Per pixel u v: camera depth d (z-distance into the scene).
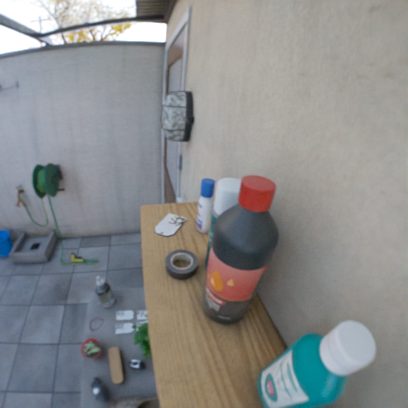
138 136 1.914
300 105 0.210
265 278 0.320
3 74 1.137
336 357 0.100
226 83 0.400
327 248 0.194
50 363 1.073
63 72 1.350
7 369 0.916
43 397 0.858
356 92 0.137
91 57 1.364
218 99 0.454
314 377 0.114
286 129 0.242
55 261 1.935
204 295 0.285
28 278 1.663
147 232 0.457
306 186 0.220
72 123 1.630
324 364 0.112
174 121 0.704
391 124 0.114
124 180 2.128
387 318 0.121
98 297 0.820
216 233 0.214
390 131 0.116
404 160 0.109
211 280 0.247
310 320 0.215
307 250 0.224
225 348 0.254
